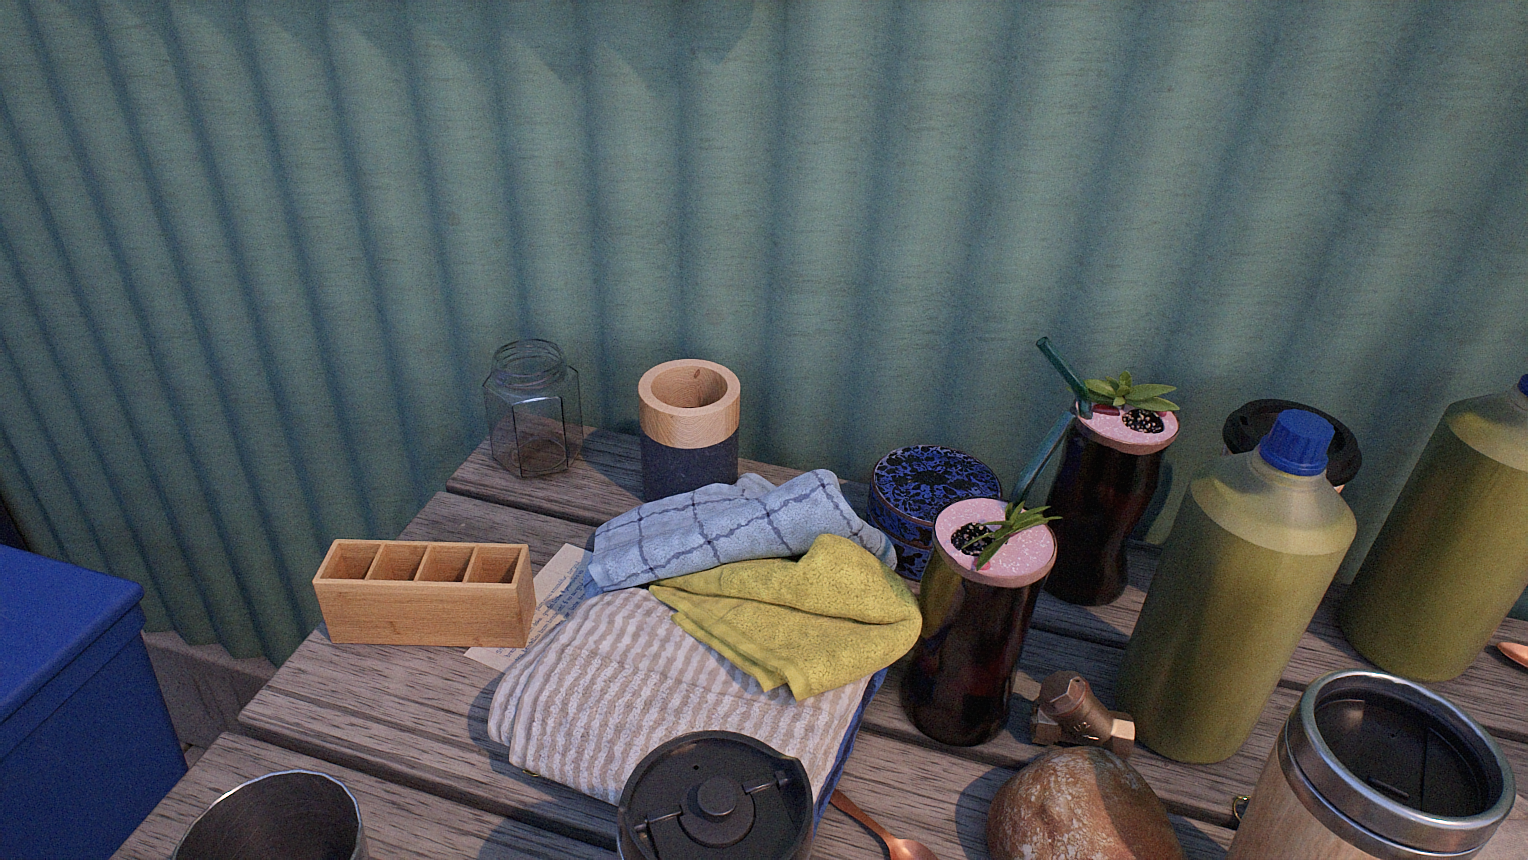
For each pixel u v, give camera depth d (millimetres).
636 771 401
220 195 901
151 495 1208
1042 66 622
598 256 812
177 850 412
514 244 833
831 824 565
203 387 1061
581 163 774
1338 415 704
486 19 728
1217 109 619
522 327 882
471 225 830
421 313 906
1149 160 635
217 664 1345
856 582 583
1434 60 560
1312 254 647
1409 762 428
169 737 1026
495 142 787
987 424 787
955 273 731
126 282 1011
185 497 1178
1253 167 619
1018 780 541
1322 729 439
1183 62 600
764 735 535
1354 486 724
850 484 826
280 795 450
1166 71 602
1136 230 664
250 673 1332
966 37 637
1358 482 720
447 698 632
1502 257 603
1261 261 654
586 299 849
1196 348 694
